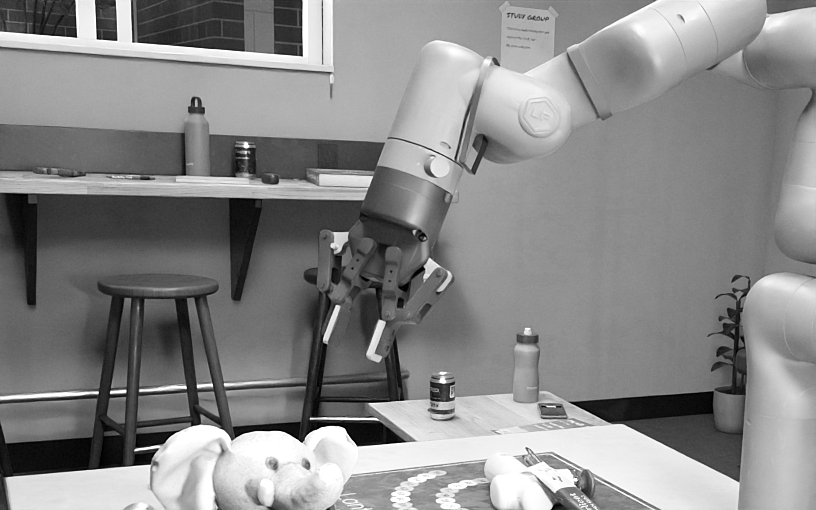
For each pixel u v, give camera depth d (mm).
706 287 5117
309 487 1022
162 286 3395
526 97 1107
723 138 5004
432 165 1072
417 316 1099
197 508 1055
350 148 4165
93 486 1497
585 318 4843
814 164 1307
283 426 4290
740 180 5092
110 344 3525
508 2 4397
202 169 3818
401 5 4197
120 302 3503
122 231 3885
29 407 3851
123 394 3856
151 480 1039
